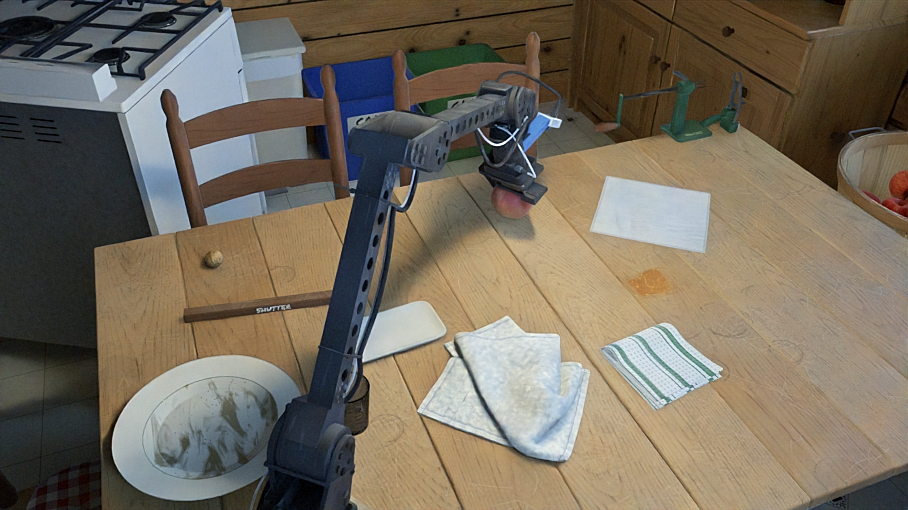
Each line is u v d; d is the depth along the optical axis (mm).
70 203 1868
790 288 1411
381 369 1239
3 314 2157
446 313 1347
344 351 888
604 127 1759
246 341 1287
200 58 1960
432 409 1168
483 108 1174
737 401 1193
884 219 1626
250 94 2729
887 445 1130
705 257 1482
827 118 2383
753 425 1156
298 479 944
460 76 1736
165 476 1052
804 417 1169
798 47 2214
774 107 2361
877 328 1329
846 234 1547
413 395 1196
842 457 1112
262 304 1334
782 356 1276
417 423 1151
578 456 1107
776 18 2243
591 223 1569
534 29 3409
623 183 1689
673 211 1604
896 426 1158
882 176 1935
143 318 1330
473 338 1259
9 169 1835
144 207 1805
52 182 1838
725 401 1196
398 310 1337
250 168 1633
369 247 886
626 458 1105
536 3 3339
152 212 1810
